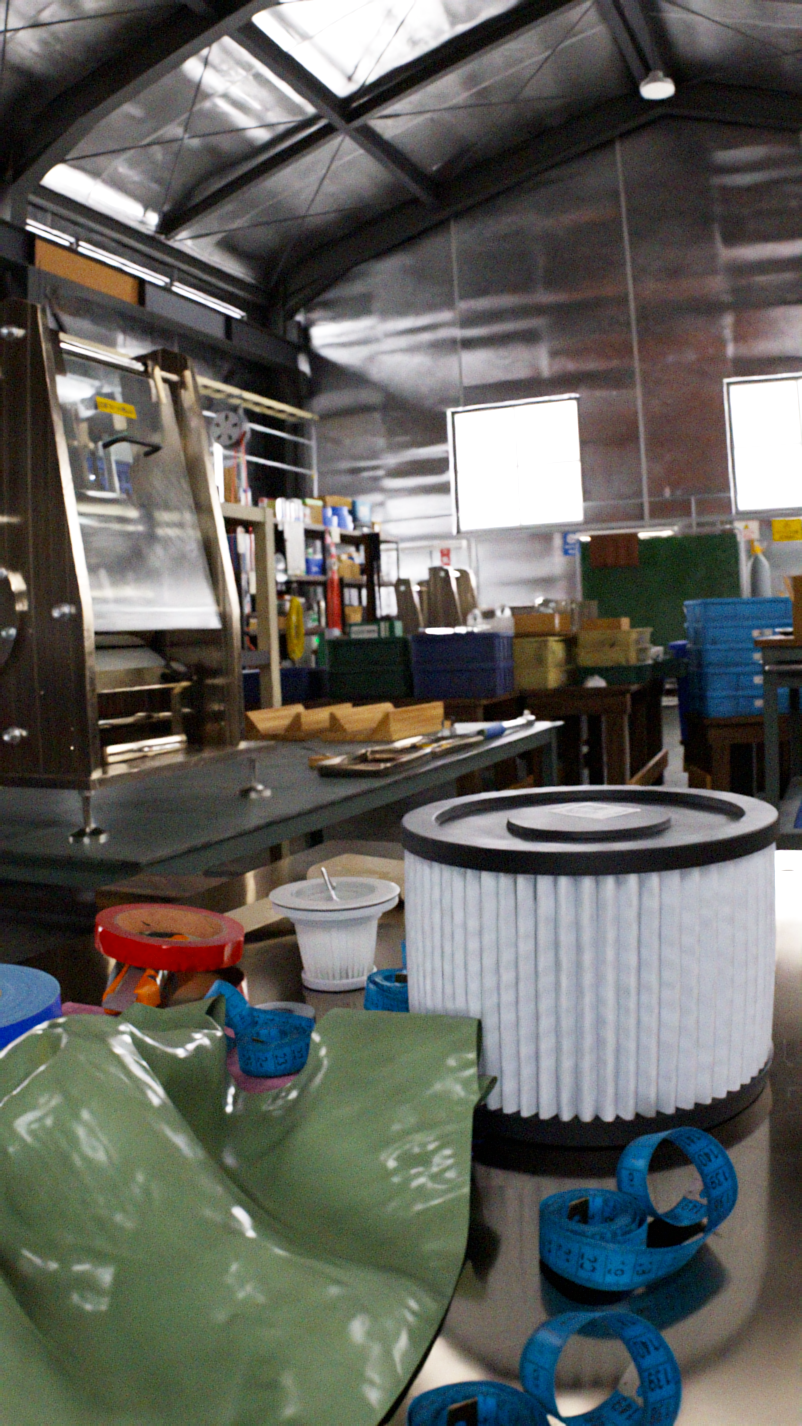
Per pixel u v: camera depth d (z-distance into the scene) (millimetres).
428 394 14732
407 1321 309
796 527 12832
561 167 13758
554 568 14141
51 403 1413
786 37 10817
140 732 1831
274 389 15524
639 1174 366
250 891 978
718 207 12948
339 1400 271
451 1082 413
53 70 9428
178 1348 285
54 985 560
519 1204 399
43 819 1576
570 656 4981
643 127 13262
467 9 10500
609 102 13158
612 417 13708
